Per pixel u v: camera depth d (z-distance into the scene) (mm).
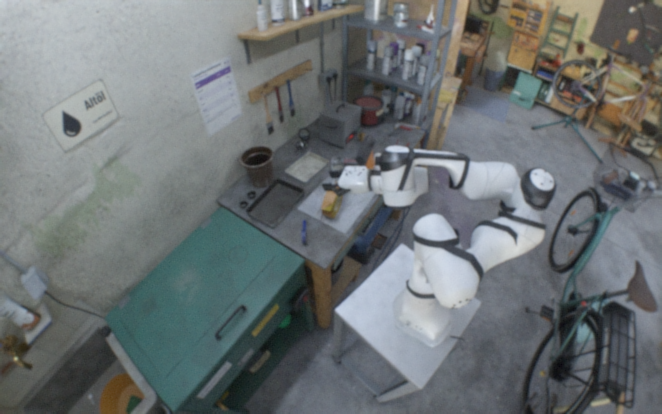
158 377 752
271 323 1070
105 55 629
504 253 590
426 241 645
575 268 1395
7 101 444
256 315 919
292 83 1440
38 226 629
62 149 627
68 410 814
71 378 811
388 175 742
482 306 1746
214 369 802
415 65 1640
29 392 660
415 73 1682
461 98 3792
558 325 1312
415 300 756
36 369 685
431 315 782
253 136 1373
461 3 1882
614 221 2144
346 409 1376
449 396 1371
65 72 551
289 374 1528
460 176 708
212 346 838
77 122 639
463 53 3150
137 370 796
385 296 939
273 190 1346
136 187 920
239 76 1123
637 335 1352
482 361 1488
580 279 1774
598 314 916
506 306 1722
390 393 1035
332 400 1416
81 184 727
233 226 1188
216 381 860
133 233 976
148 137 886
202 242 1130
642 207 2243
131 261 1011
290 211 1255
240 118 1239
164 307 926
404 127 1670
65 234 720
